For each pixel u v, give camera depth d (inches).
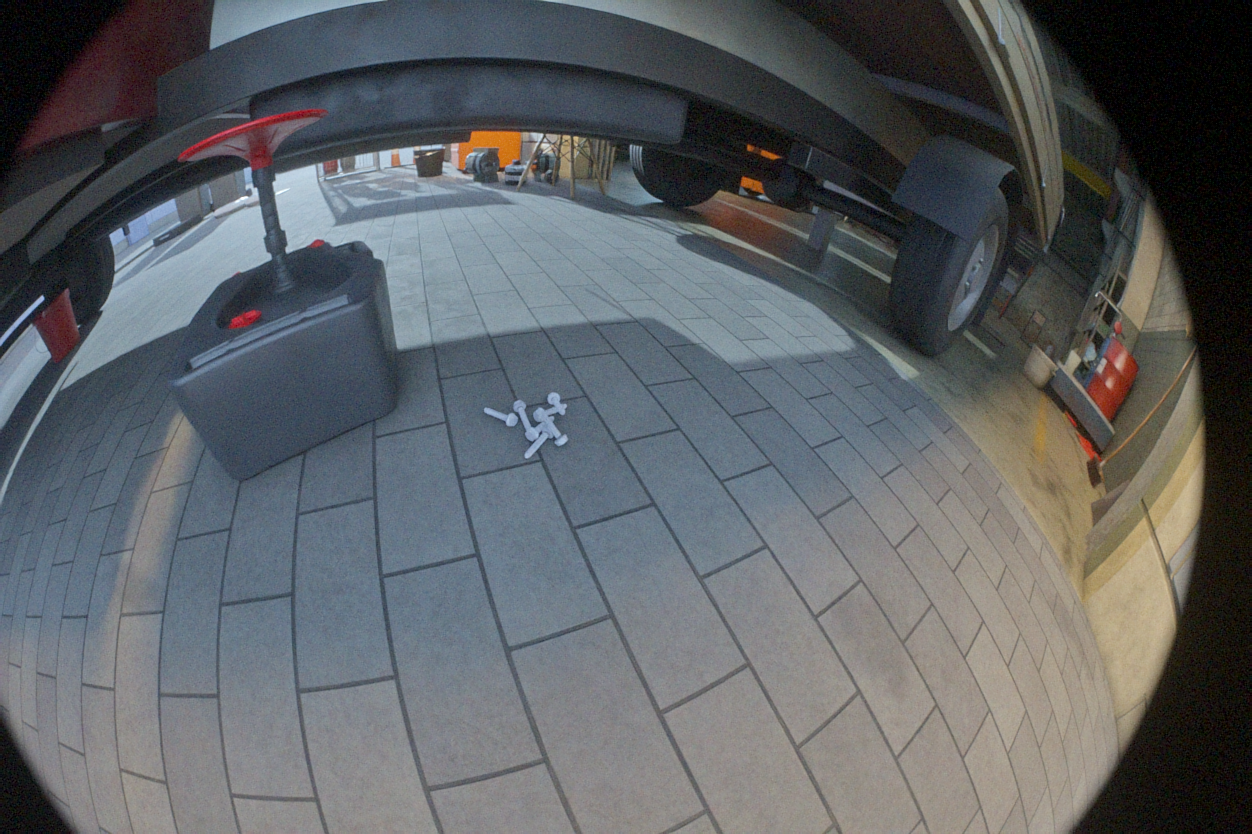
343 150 33.18
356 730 8.63
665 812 7.78
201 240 64.54
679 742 9.49
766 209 124.91
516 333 25.71
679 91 23.53
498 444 18.08
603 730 9.77
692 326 29.33
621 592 13.33
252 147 10.81
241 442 13.35
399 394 20.12
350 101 17.21
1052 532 15.77
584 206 64.26
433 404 19.73
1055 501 18.99
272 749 7.23
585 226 51.14
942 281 25.32
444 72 18.37
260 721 7.77
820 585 13.74
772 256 55.33
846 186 30.42
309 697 8.97
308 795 6.52
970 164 16.31
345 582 12.26
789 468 18.69
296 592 11.53
